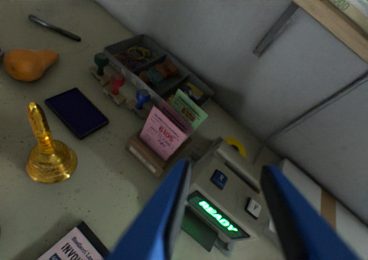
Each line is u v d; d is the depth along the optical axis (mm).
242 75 539
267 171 59
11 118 356
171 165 448
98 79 471
